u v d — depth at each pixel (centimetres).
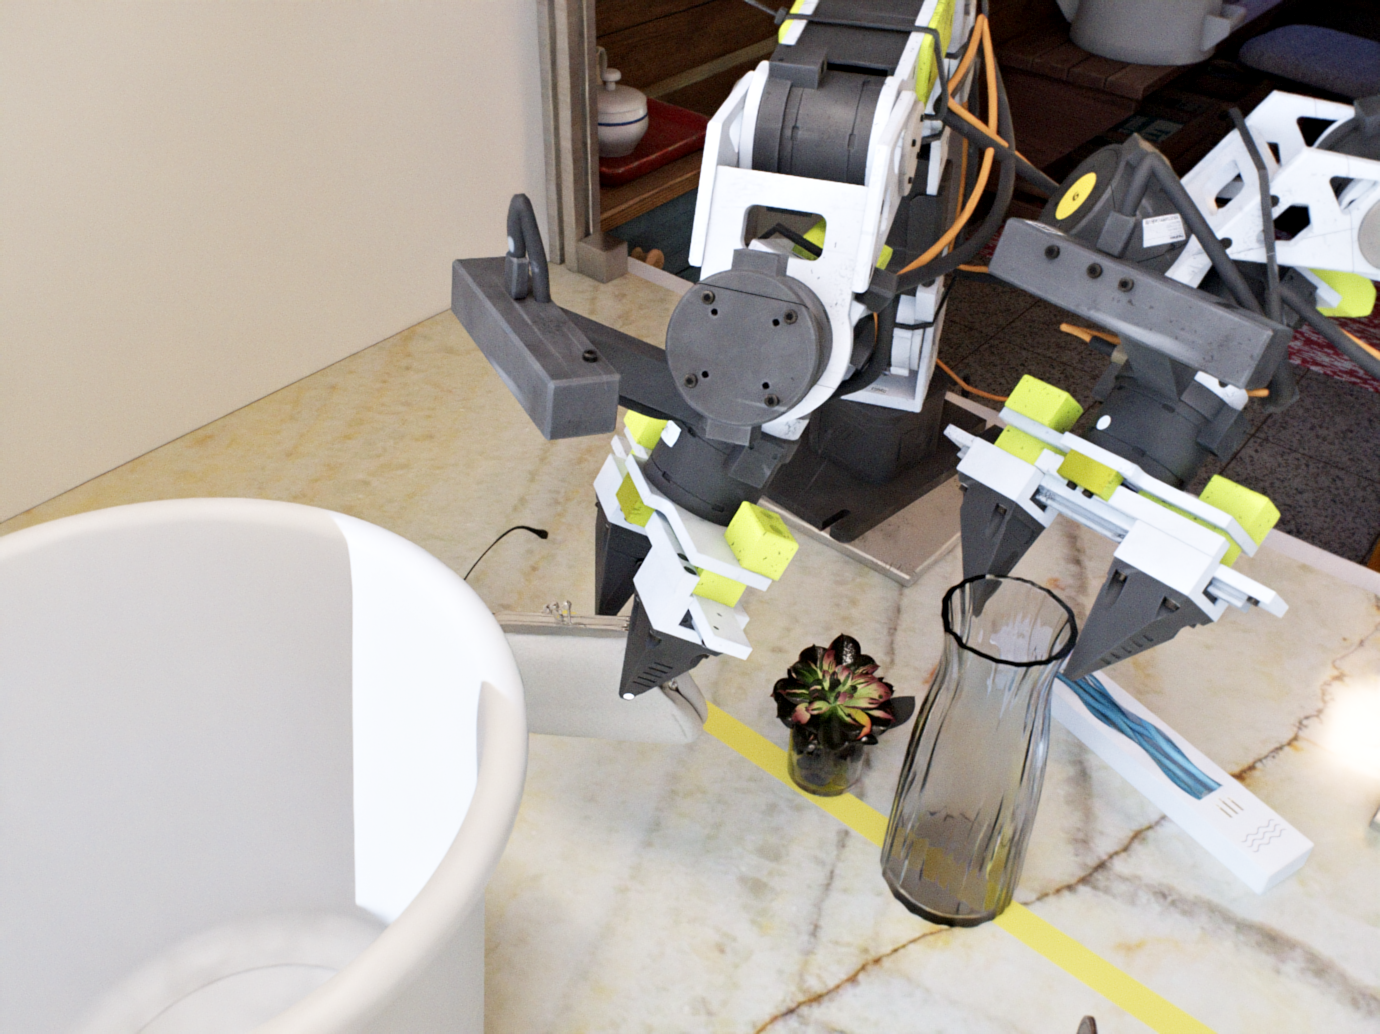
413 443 109.6
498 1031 67.5
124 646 59.6
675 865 76.0
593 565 97.4
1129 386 63.3
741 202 53.9
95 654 59.1
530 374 50.1
